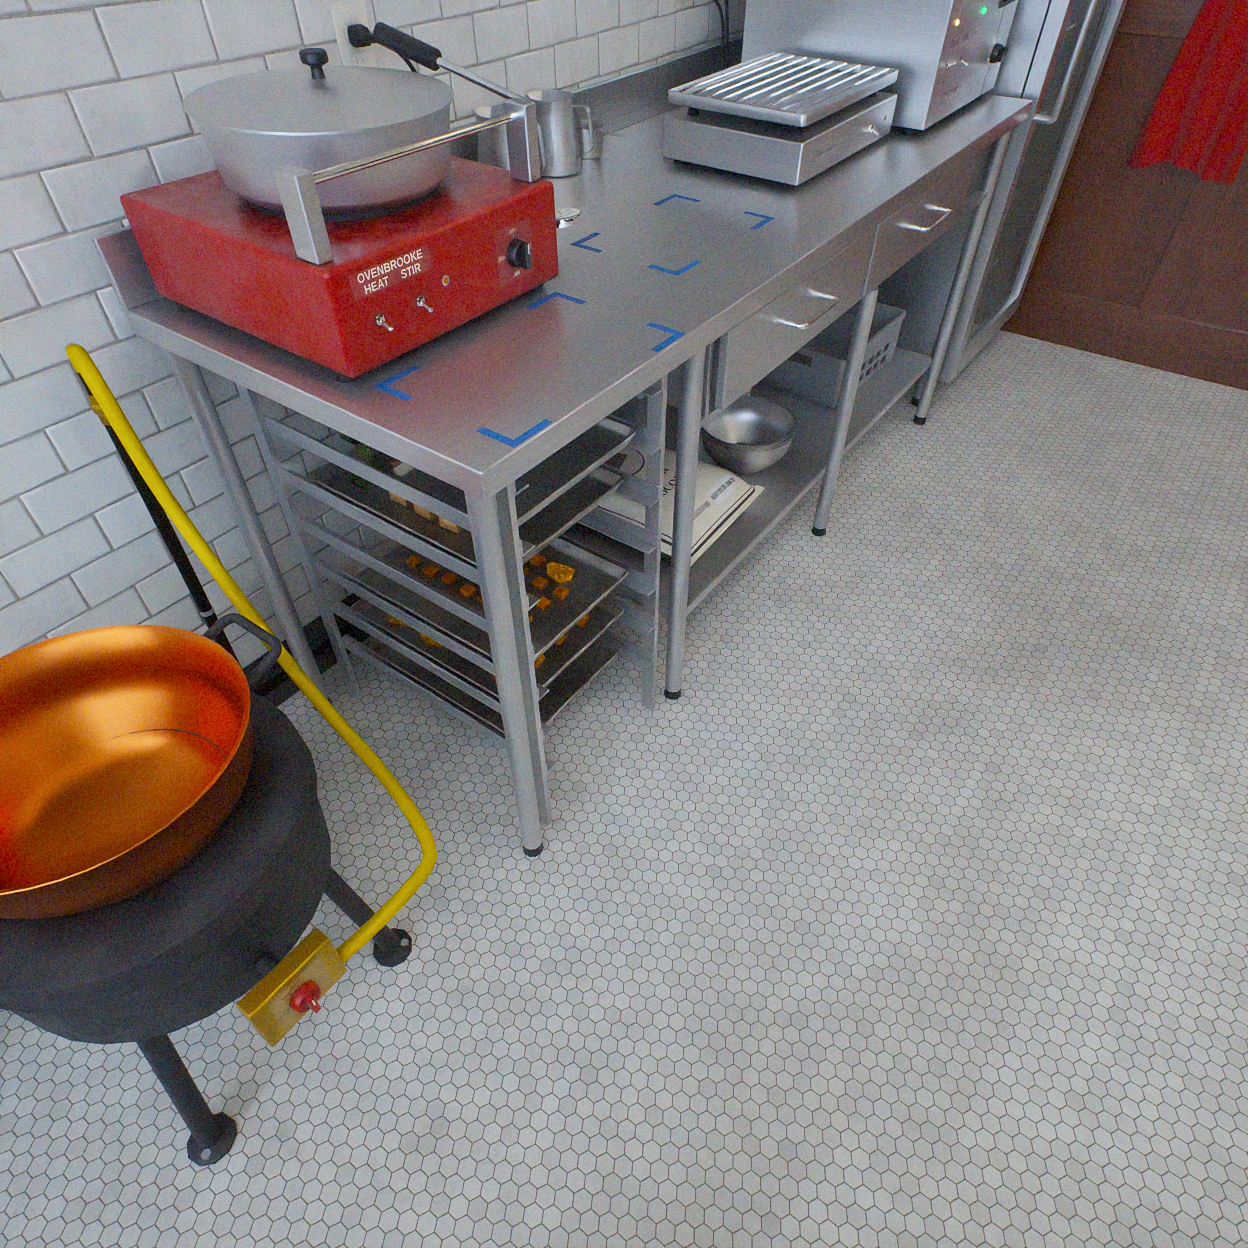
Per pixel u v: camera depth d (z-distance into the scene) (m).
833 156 1.694
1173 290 2.844
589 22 1.787
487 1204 1.207
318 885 1.198
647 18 1.927
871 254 1.675
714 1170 1.237
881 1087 1.318
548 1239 1.179
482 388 1.082
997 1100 1.308
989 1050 1.359
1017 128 2.190
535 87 1.736
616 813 1.669
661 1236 1.182
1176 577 2.195
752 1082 1.321
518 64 1.678
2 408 1.192
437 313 1.128
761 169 1.643
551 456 1.345
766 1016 1.392
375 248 1.020
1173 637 2.036
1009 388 2.908
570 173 1.694
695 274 1.350
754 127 1.644
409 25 1.457
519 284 1.235
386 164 1.042
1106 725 1.840
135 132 1.187
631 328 1.209
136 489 1.396
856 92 1.672
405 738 1.801
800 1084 1.319
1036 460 2.587
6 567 1.284
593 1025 1.379
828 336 2.675
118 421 1.166
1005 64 2.131
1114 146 2.728
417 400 1.058
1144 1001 1.418
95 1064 1.341
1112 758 1.776
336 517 1.771
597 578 1.611
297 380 1.092
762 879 1.568
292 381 1.089
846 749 1.787
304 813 1.104
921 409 2.694
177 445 1.420
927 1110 1.296
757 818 1.662
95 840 1.110
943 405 2.826
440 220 1.091
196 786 1.156
